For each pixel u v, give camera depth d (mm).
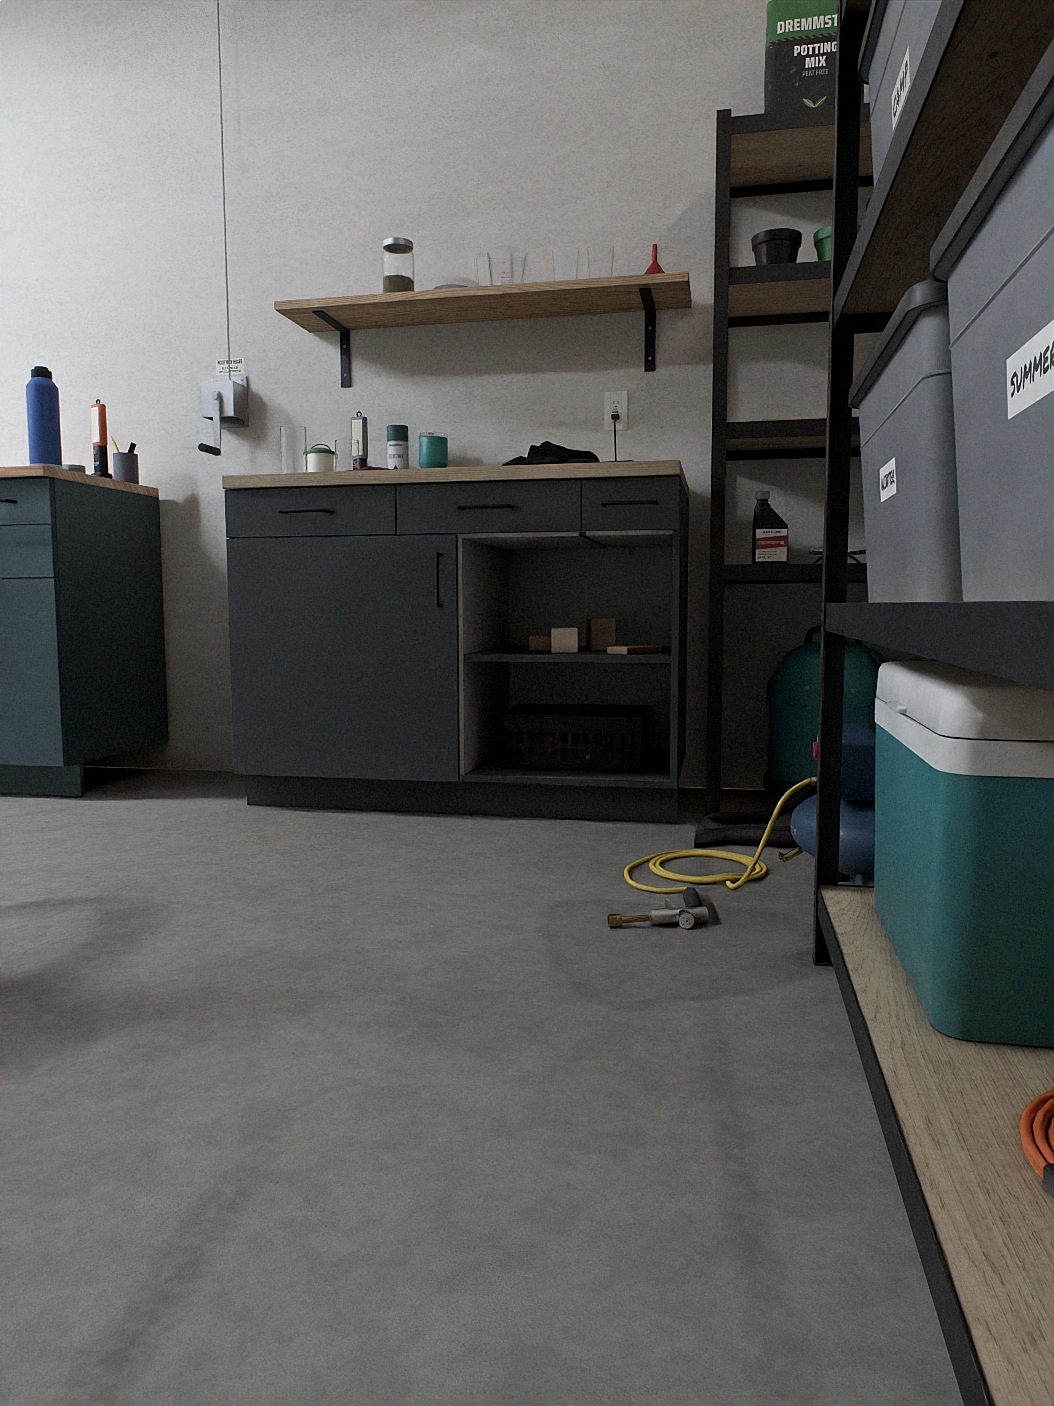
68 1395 691
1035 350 602
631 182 2841
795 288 2550
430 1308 775
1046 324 582
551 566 2990
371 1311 772
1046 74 522
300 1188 935
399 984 1437
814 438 2632
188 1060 1199
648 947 1588
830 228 2465
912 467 1004
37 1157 989
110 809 2680
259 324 3116
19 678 2780
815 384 2791
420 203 2973
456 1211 899
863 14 1394
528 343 2947
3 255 3278
